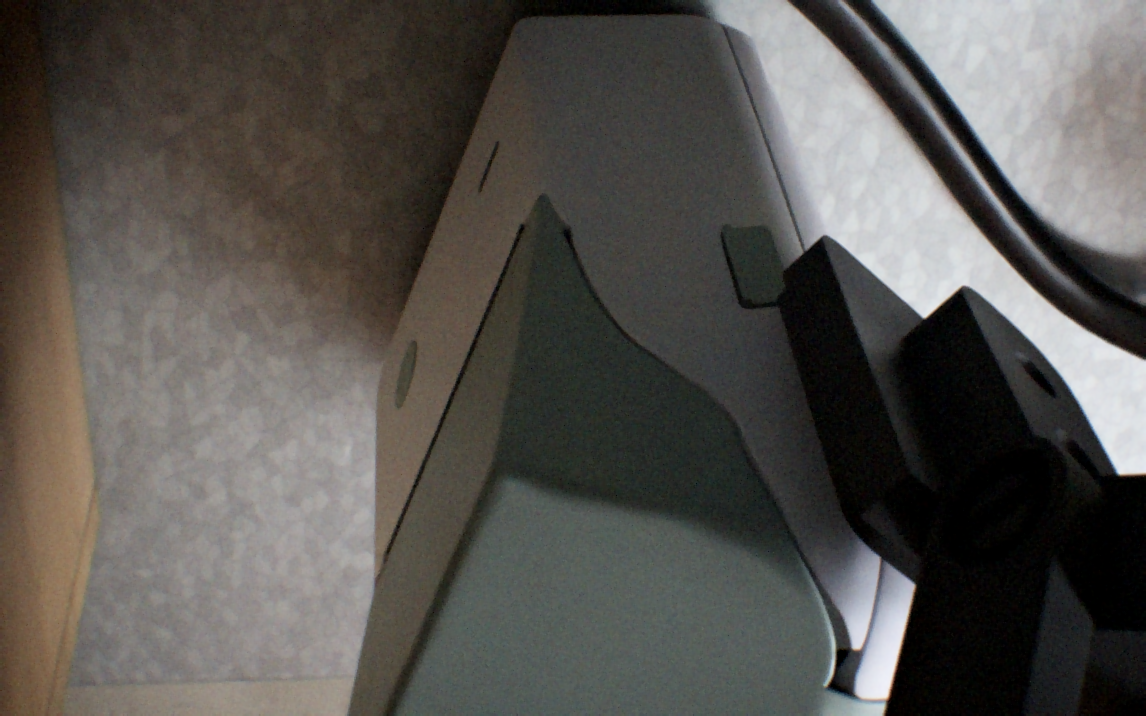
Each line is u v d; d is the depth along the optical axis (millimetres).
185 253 245
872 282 160
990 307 155
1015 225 251
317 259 248
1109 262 268
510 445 153
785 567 143
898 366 145
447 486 179
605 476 149
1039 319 272
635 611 151
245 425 263
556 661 156
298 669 293
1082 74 248
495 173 210
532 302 168
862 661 144
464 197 224
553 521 151
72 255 242
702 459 149
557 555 152
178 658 288
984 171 246
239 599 282
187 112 233
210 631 286
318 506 274
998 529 119
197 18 225
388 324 256
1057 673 109
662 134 195
